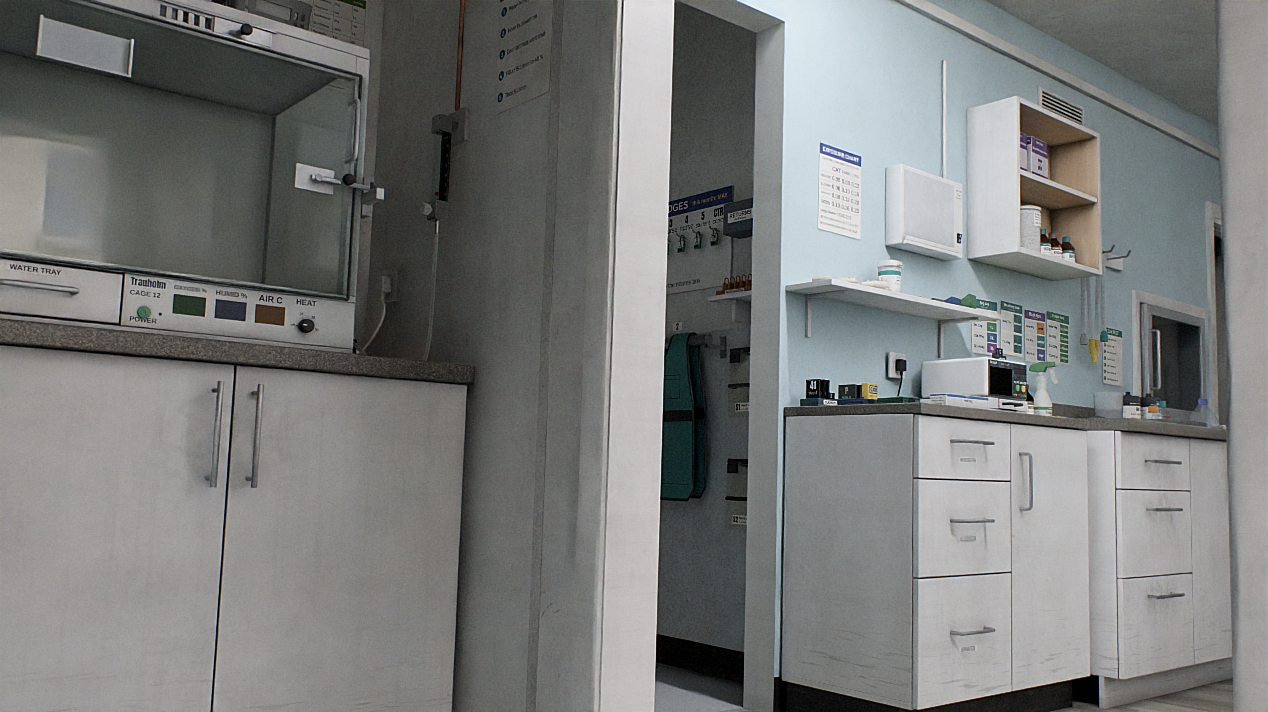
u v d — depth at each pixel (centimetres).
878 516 289.2
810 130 335.3
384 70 282.9
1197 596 364.2
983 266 393.7
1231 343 112.8
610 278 198.0
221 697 192.9
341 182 211.8
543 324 214.4
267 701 198.2
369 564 212.7
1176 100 503.9
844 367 339.0
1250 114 113.2
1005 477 307.1
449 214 248.6
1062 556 324.7
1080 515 333.0
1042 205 418.1
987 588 297.9
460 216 244.6
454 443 226.7
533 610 208.2
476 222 238.7
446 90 255.2
